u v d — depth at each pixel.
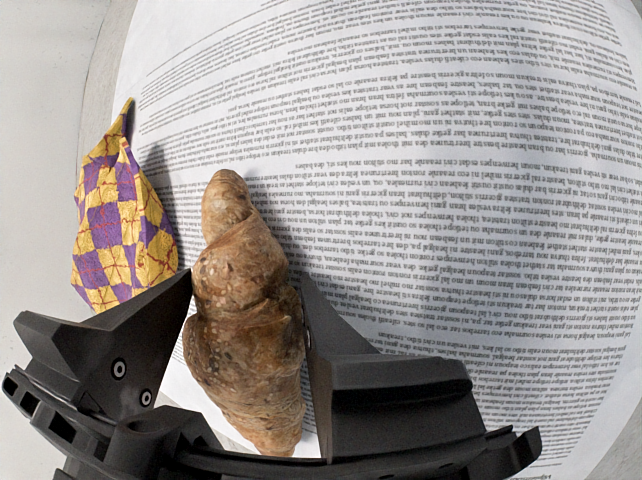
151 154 0.185
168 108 0.170
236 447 0.194
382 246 0.113
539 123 0.076
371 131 0.108
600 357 0.067
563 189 0.075
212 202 0.117
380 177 0.110
